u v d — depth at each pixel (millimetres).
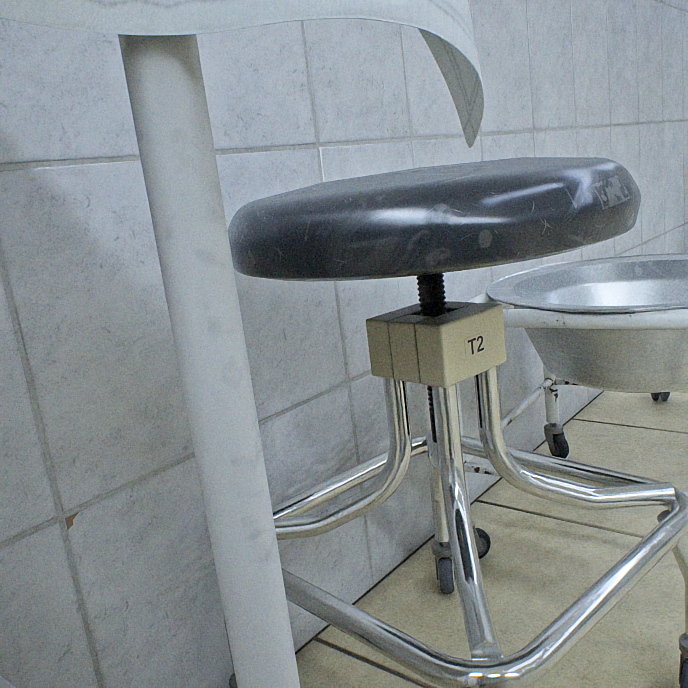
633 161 1727
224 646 775
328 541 903
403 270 465
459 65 228
